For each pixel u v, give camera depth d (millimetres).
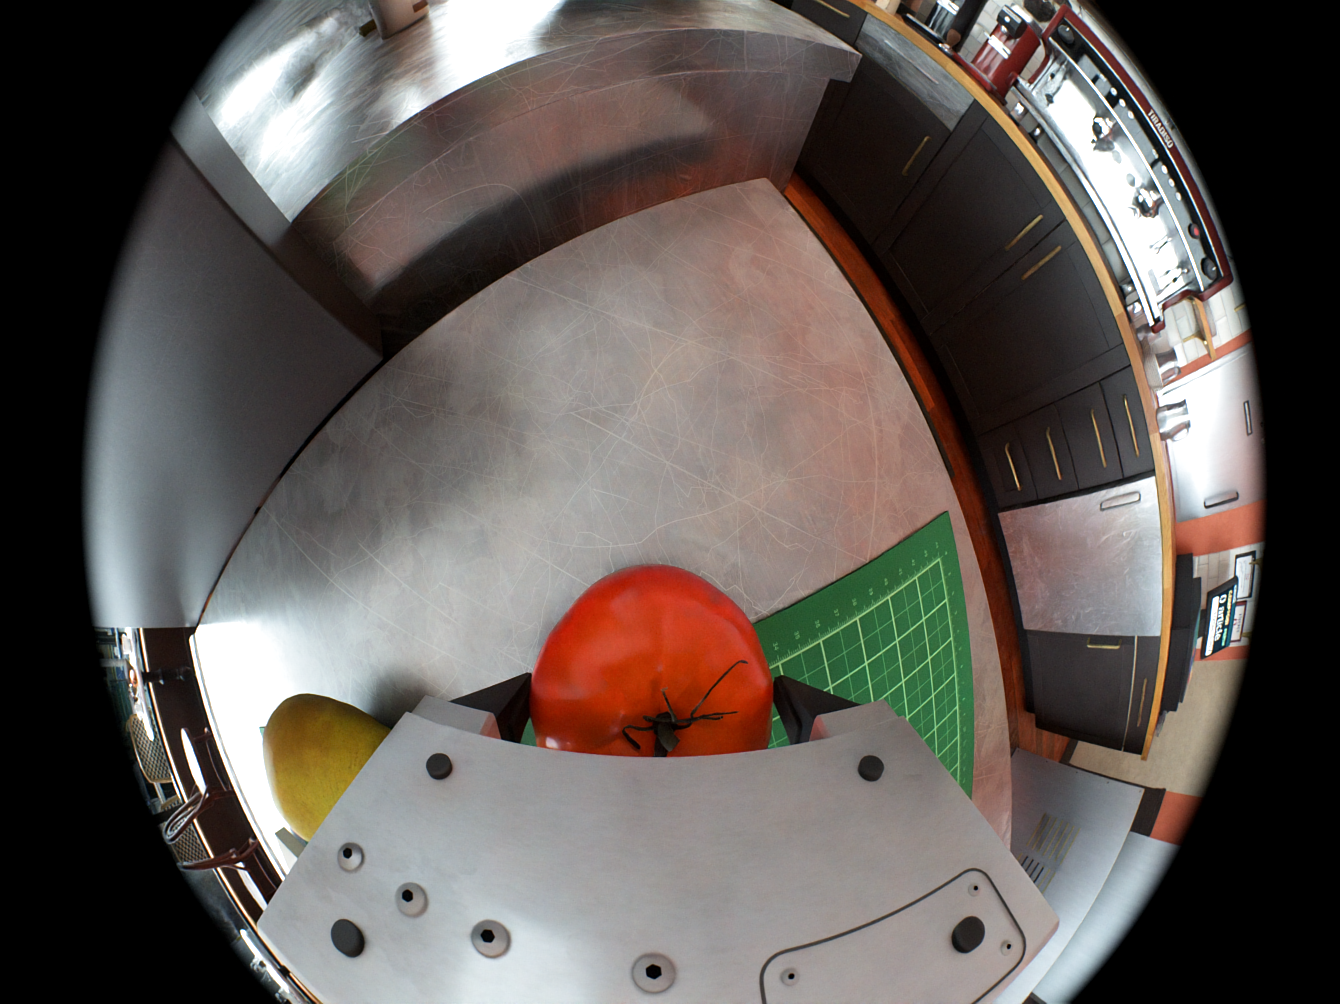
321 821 55
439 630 143
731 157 218
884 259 1066
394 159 90
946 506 181
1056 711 728
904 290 1055
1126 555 383
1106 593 475
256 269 51
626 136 165
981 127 409
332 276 107
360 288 133
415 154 97
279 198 67
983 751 158
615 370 172
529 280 176
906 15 358
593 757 61
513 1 116
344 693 126
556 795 50
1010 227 523
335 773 71
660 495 164
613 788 54
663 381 173
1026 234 479
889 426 184
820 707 92
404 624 140
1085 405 492
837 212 1207
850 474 176
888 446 182
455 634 144
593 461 164
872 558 170
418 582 145
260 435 104
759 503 168
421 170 107
